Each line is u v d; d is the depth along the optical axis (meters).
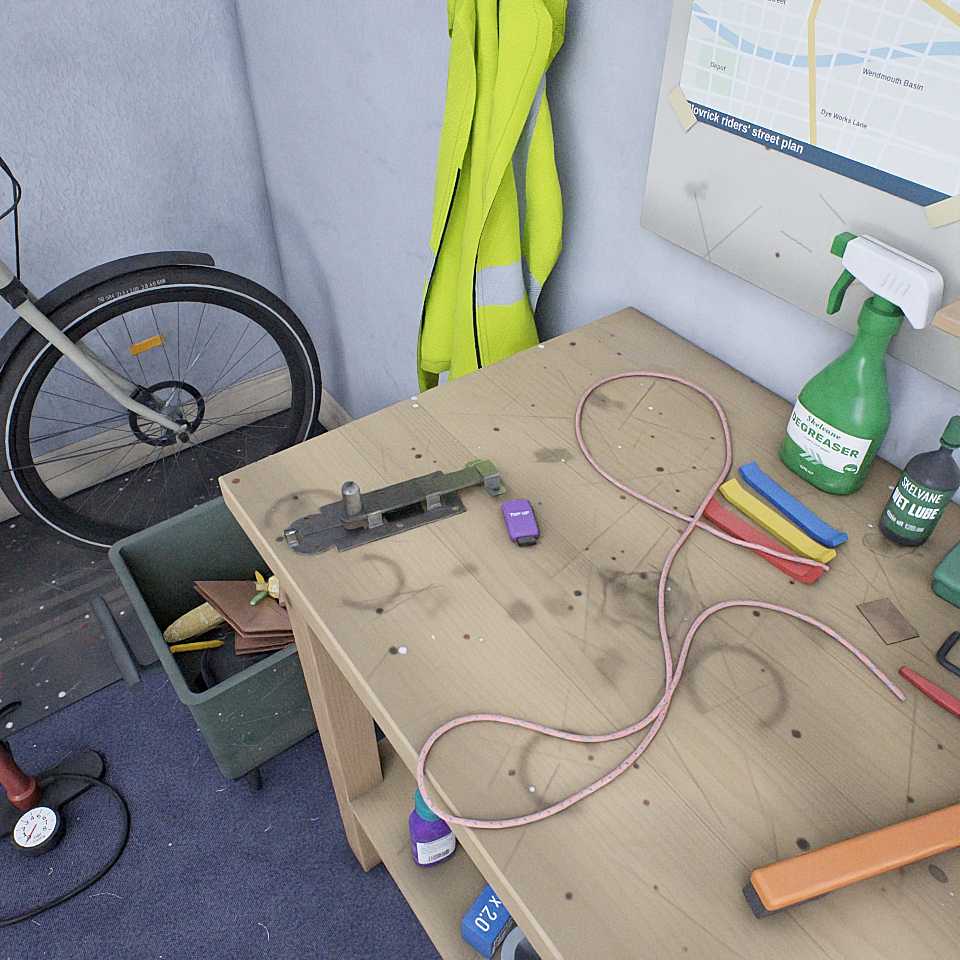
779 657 0.600
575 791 0.522
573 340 0.922
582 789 0.523
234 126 1.731
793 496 0.730
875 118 0.615
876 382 0.659
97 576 1.788
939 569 0.632
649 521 0.706
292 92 1.534
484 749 0.544
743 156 0.729
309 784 1.433
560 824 0.506
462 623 0.623
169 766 1.457
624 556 0.675
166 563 1.365
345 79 1.343
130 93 1.572
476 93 0.882
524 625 0.622
